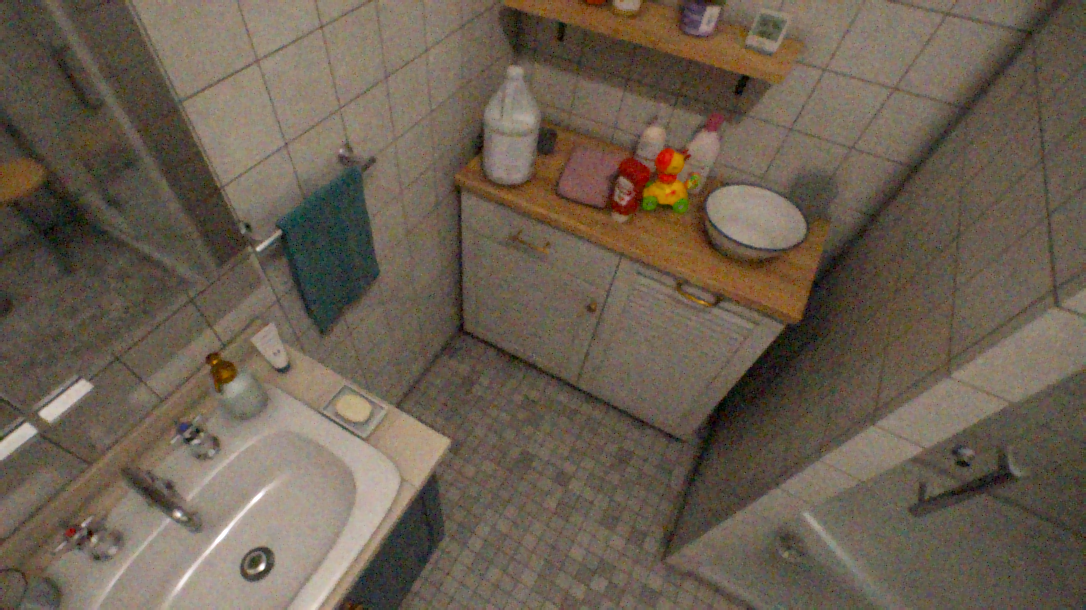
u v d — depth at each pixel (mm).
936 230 931
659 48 1145
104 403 846
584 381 1906
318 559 955
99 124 519
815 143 1284
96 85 502
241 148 853
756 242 1332
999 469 722
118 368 839
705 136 1321
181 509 754
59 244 537
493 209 1501
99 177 542
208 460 926
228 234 722
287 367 1050
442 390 2029
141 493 764
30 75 454
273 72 840
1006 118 887
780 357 1529
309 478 1039
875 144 1218
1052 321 563
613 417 1983
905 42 1062
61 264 548
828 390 1044
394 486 909
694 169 1390
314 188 1046
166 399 953
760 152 1369
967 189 894
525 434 1927
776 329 1273
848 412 905
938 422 734
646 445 1917
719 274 1265
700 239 1338
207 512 939
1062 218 612
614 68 1414
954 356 683
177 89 719
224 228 712
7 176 473
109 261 592
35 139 479
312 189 1043
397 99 1148
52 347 580
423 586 1608
